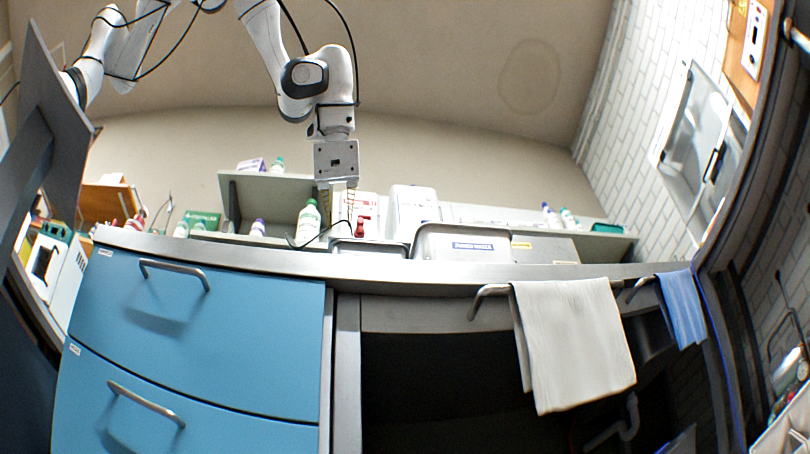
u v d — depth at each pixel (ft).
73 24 4.018
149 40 5.277
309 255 1.772
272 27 2.434
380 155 6.084
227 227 3.597
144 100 6.140
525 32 5.914
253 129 6.133
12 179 0.604
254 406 1.231
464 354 2.310
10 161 0.582
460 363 2.399
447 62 6.385
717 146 1.814
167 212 4.517
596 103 6.387
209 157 5.467
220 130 6.011
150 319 1.339
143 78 5.793
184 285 1.521
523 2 5.516
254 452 1.098
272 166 4.690
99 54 1.480
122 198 3.712
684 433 1.481
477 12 5.724
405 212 4.030
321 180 2.472
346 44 6.091
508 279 1.849
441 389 2.699
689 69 2.158
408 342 2.140
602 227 4.741
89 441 0.739
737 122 1.801
